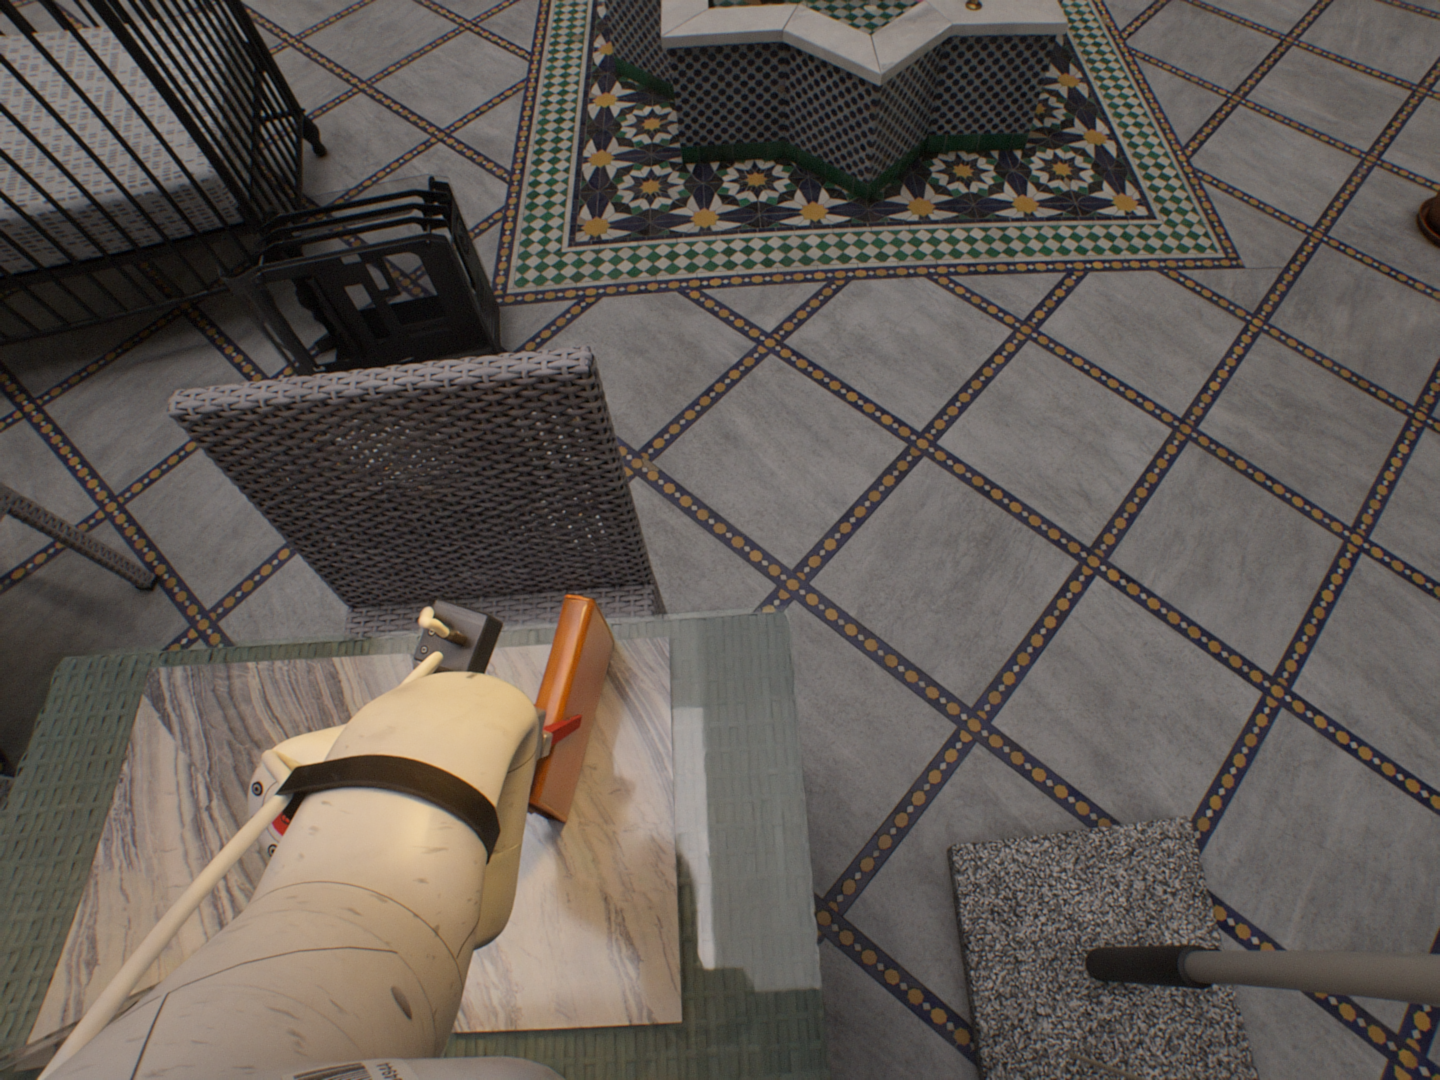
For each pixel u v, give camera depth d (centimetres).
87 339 200.1
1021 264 207.1
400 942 24.2
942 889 138.2
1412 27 261.1
